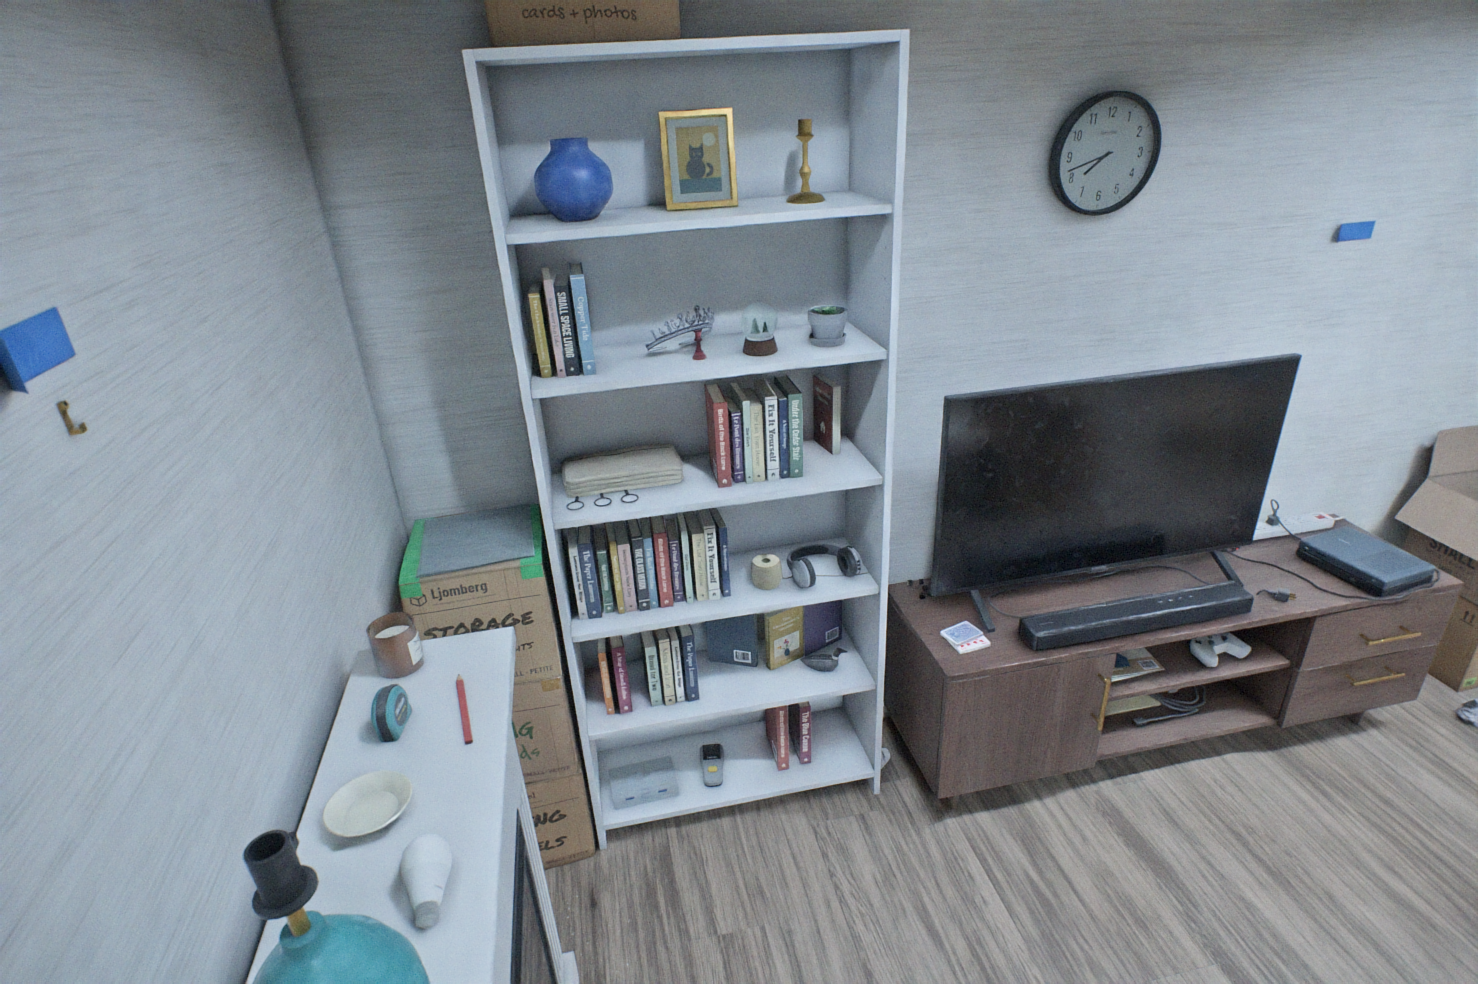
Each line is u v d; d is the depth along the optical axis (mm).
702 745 2408
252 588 1135
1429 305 2415
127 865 782
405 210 1755
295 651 1255
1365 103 2101
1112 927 1955
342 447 1629
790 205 1698
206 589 1006
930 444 2270
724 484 1908
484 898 987
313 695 1303
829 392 1991
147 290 963
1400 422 2587
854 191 1852
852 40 1496
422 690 1343
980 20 1828
